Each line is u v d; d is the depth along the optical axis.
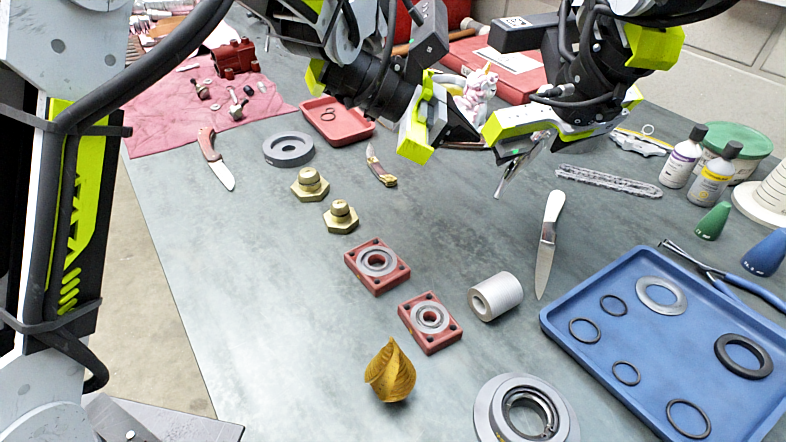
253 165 0.739
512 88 0.869
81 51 0.208
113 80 0.192
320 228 0.627
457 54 0.978
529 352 0.481
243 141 0.794
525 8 1.120
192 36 0.197
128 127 0.234
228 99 0.909
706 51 0.821
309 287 0.549
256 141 0.794
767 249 0.541
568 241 0.606
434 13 0.427
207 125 0.829
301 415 0.432
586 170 0.715
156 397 1.373
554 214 0.626
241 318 0.515
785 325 0.506
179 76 0.987
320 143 0.788
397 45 1.119
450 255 0.587
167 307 1.623
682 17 0.320
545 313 0.495
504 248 0.597
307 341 0.492
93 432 0.304
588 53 0.372
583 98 0.410
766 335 0.485
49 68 0.198
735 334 0.483
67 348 0.233
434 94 0.510
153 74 0.198
